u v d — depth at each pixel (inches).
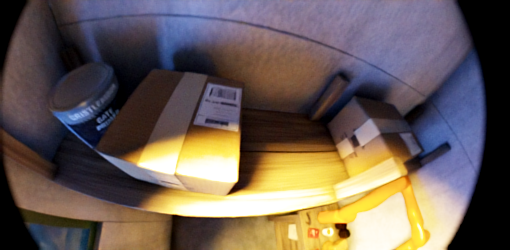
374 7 7.98
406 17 7.78
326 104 15.66
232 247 49.39
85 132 7.37
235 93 10.12
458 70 10.38
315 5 8.74
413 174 19.22
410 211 13.77
